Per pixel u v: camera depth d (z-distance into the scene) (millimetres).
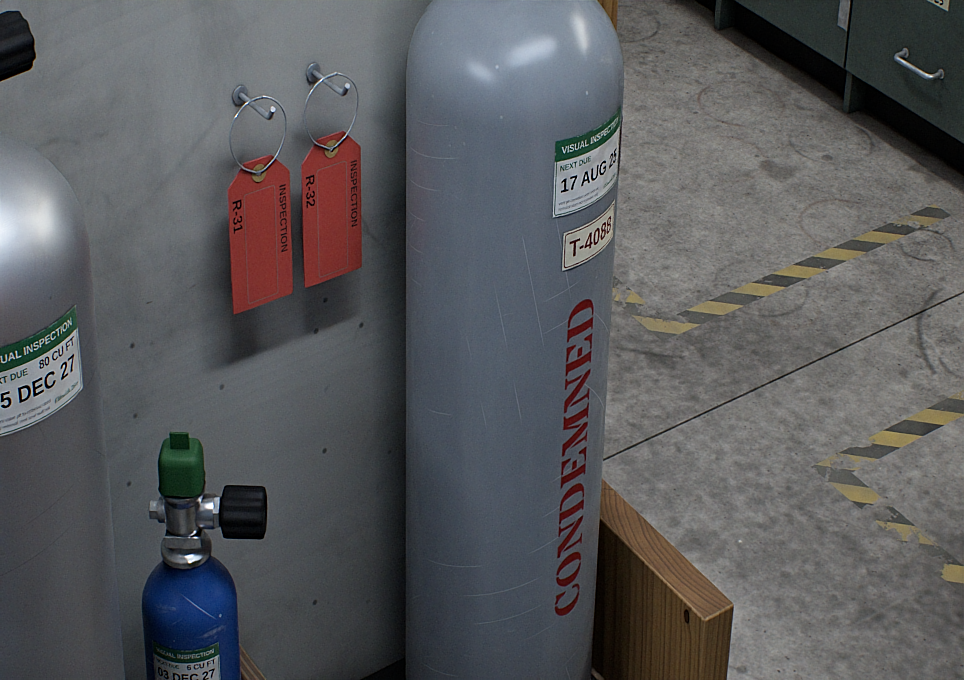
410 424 1731
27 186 1317
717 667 1818
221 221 1622
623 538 1864
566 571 1754
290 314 1705
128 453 1657
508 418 1655
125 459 1658
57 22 1462
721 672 1825
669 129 4249
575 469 1709
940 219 3985
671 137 4221
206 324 1654
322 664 1898
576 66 1540
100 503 1431
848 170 4133
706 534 3179
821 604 3054
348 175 1646
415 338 1679
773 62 4517
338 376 1766
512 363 1631
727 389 3497
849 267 3831
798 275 3802
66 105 1493
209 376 1678
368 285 1746
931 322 3688
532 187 1559
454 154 1560
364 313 1756
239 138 1601
